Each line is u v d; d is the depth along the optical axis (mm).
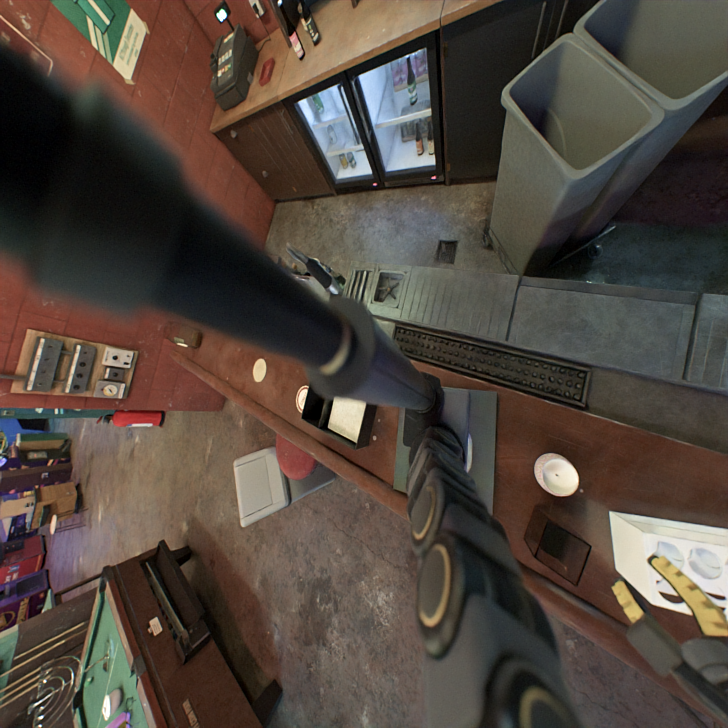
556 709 79
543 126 988
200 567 2609
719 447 399
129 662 1662
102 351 1741
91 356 1671
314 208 2530
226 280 50
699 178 1143
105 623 2017
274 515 2183
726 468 378
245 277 54
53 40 1283
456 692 91
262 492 1312
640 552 364
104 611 2058
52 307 1489
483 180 1683
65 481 5696
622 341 651
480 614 102
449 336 646
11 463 4880
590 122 807
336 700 1654
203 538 2654
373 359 111
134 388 1983
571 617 427
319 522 1937
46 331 1486
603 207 963
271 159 2173
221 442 2735
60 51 1312
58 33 1293
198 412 3072
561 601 439
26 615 4867
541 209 915
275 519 2170
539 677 88
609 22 779
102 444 4728
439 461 226
